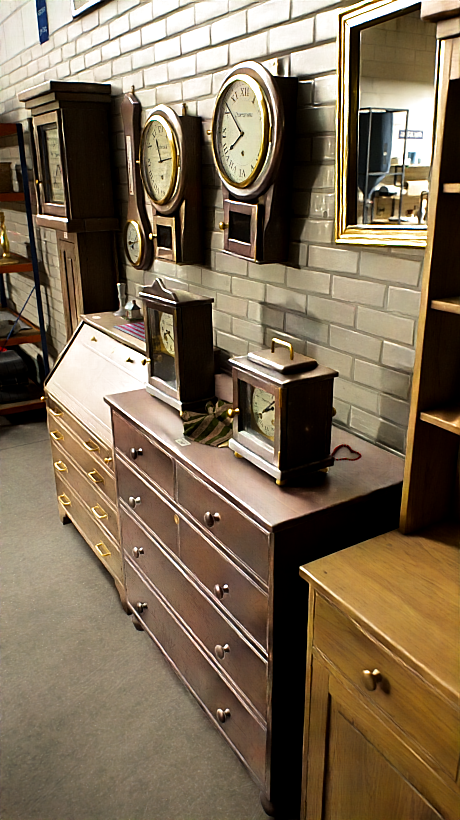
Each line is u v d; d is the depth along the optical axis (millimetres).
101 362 2749
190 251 2433
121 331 2751
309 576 1380
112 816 1801
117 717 2127
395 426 1755
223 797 1852
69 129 2856
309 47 1762
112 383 2594
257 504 1492
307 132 1832
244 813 1806
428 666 1122
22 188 4494
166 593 2105
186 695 2214
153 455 1971
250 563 1559
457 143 1243
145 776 1919
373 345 1766
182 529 1885
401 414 1724
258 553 1515
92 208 3013
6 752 2003
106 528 2625
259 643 1599
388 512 1627
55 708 2165
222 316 2445
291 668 1606
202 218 2419
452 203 1284
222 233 2333
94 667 2343
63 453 2997
